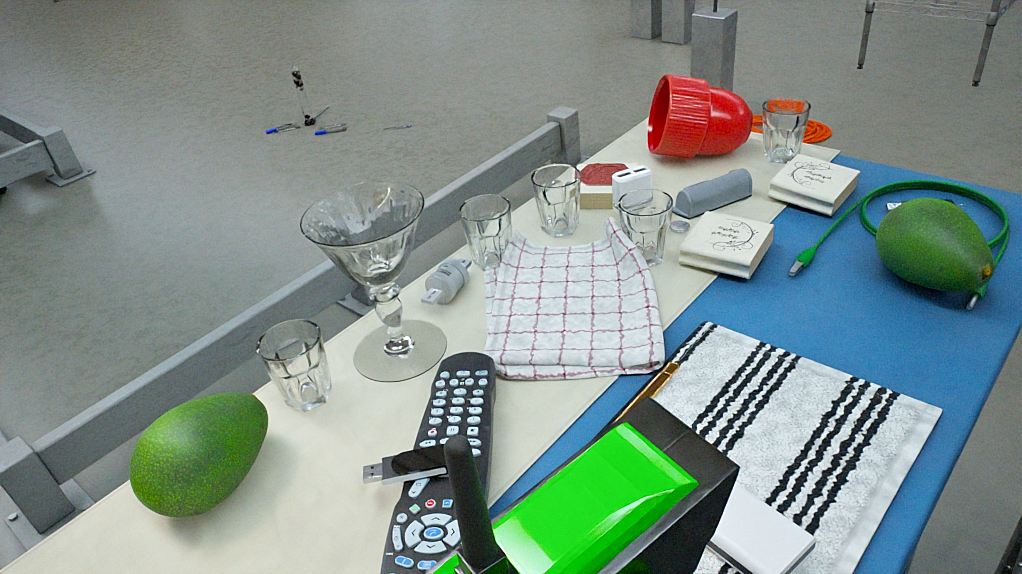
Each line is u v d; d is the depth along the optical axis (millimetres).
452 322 658
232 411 514
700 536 271
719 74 2628
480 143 2943
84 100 3861
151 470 478
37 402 1979
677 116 788
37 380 2054
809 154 827
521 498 276
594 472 265
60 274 2492
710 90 807
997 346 565
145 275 2429
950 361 558
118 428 1695
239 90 3725
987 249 577
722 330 607
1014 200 716
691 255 673
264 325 1912
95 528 518
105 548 503
